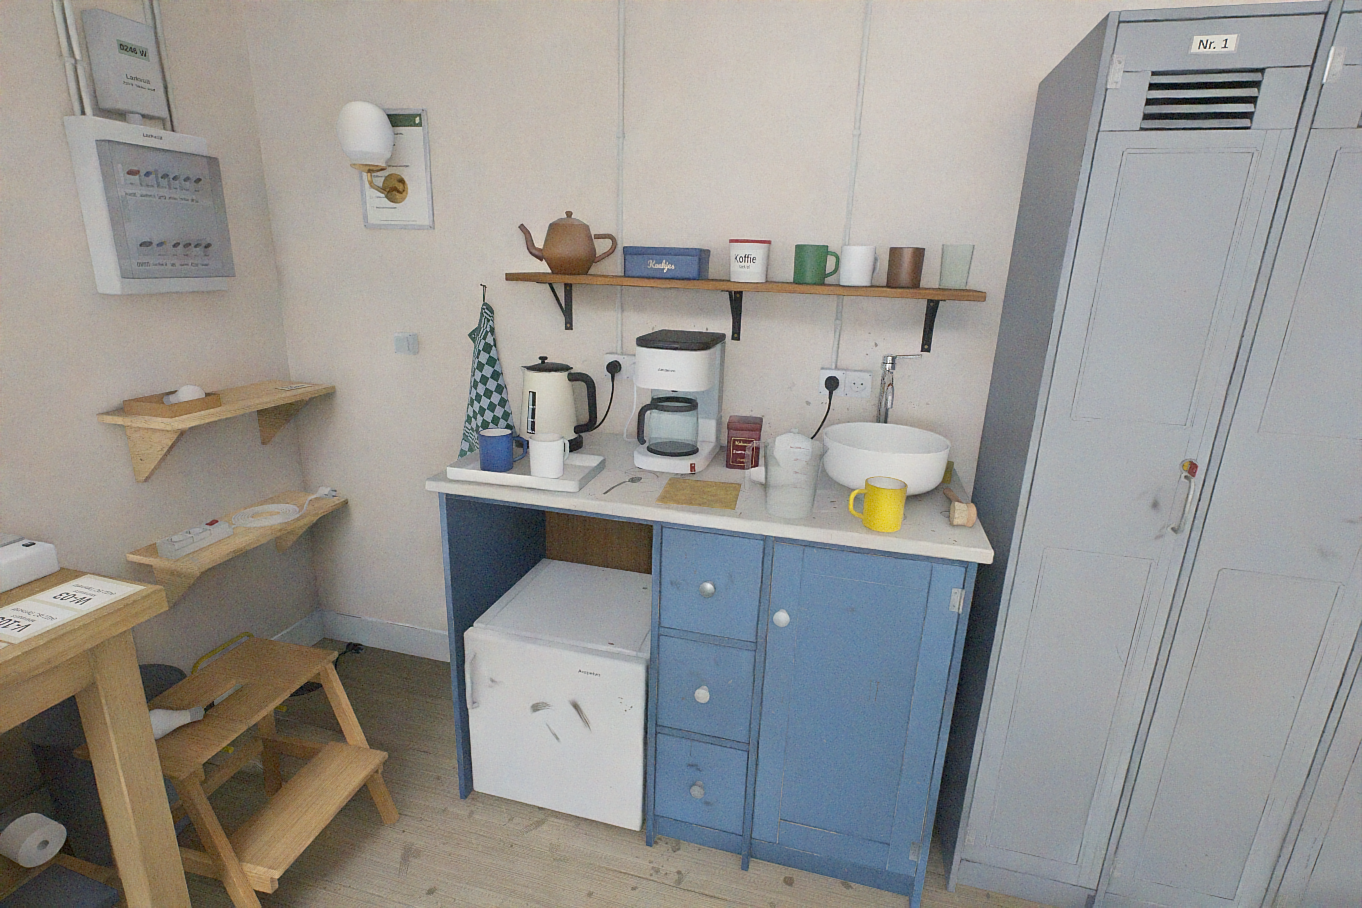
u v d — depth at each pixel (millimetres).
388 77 1879
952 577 1282
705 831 1593
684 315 1838
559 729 1637
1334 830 1298
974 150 1561
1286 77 1028
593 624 1694
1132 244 1135
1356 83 1009
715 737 1517
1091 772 1394
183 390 1724
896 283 1550
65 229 1563
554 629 1665
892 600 1331
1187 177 1092
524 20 1745
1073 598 1312
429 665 2341
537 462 1514
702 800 1572
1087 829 1427
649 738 1563
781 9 1587
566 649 1583
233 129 1948
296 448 2291
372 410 2185
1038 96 1470
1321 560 1185
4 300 1465
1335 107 1022
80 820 1497
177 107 1785
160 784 1110
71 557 1646
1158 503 1228
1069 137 1205
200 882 1519
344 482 2292
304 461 2313
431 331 2053
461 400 2089
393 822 1679
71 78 1530
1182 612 1267
